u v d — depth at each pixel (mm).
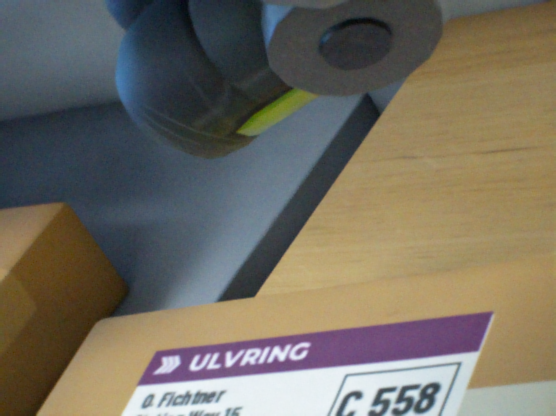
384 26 110
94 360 554
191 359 522
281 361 494
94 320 798
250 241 800
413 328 472
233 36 113
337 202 745
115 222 901
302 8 107
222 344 520
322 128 864
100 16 1002
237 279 783
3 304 748
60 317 780
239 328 522
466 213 679
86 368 553
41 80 1090
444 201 696
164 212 879
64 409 537
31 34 1054
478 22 826
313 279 699
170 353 532
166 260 831
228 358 511
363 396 458
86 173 982
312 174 834
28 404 760
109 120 1035
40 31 1047
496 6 829
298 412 468
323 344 489
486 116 739
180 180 903
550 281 455
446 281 482
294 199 821
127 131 1004
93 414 525
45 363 770
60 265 781
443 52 818
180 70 116
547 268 461
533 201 660
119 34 1007
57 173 1006
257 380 492
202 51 115
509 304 457
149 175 931
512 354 437
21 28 1055
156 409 509
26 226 784
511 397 422
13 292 754
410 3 108
